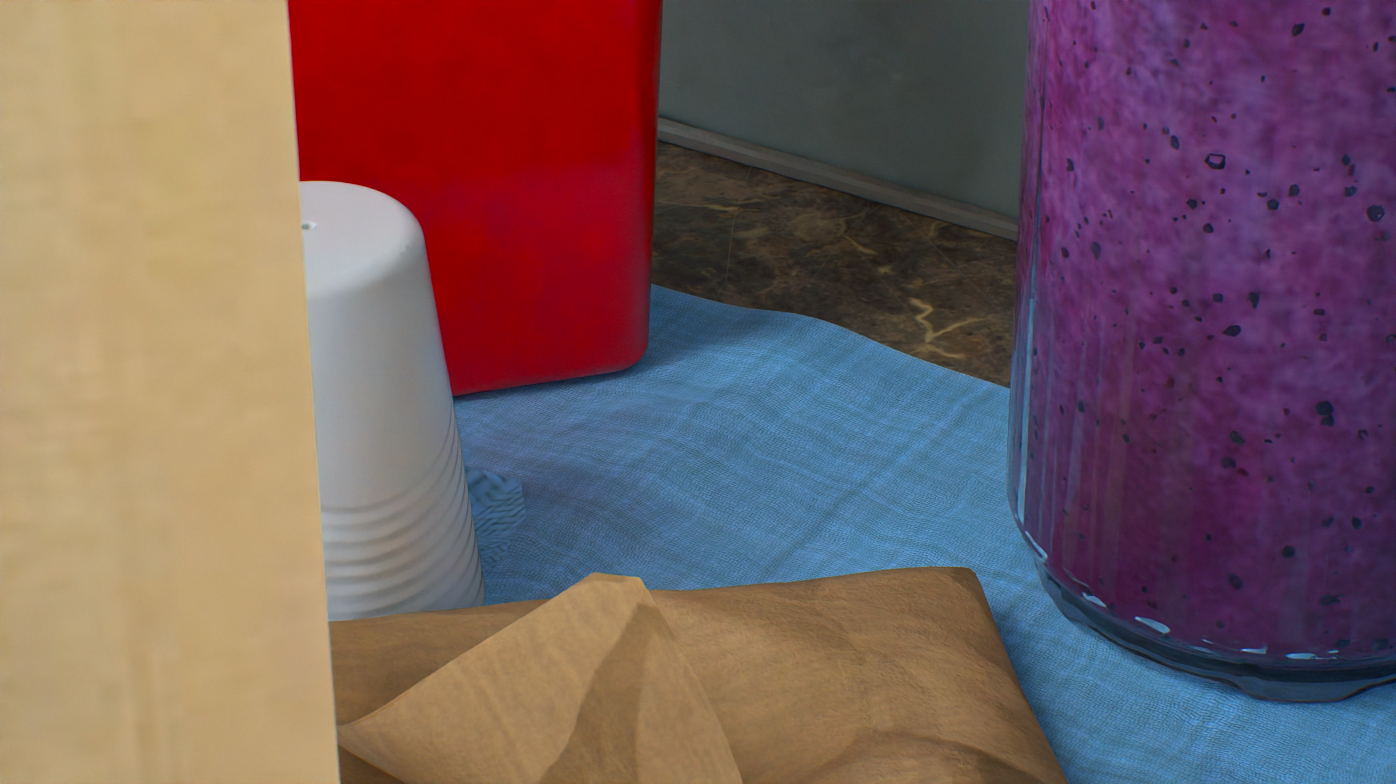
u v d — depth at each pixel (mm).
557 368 736
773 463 716
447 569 657
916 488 711
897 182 814
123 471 427
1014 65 784
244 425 428
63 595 432
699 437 718
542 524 692
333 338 627
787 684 627
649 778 592
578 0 696
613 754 593
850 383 742
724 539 694
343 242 634
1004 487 711
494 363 731
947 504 706
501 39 696
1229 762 637
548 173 713
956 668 633
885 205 811
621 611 596
